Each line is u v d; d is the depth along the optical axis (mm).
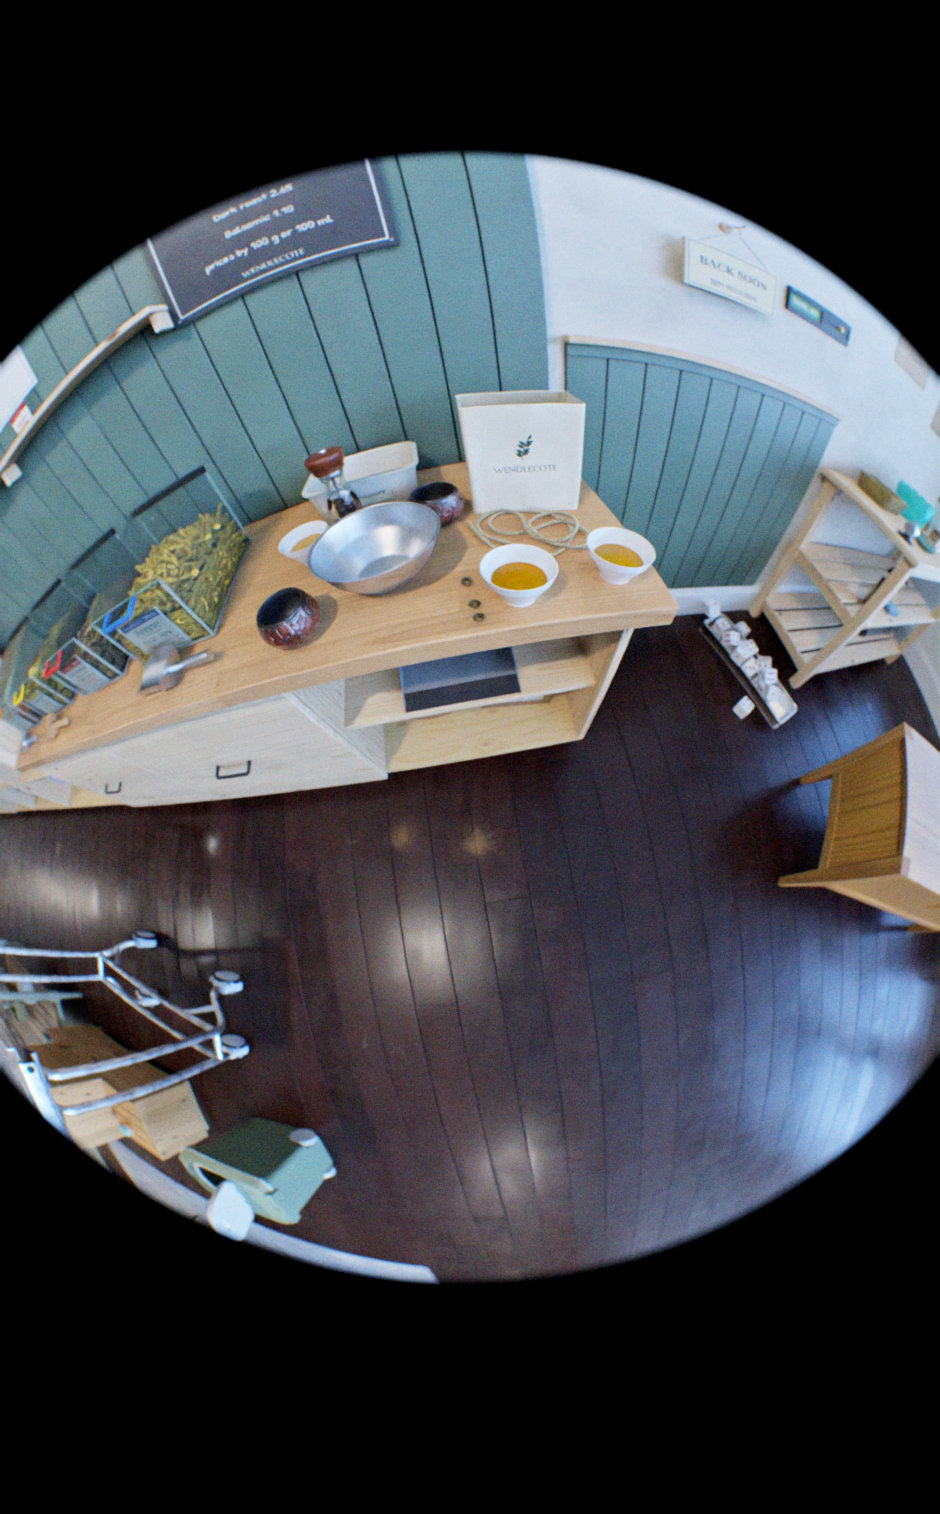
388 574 385
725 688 1081
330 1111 577
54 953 420
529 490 473
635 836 929
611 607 406
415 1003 786
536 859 945
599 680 694
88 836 1137
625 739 1060
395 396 479
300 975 841
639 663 1169
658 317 277
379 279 216
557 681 729
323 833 1049
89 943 858
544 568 402
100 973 580
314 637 445
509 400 390
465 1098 608
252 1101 565
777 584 989
